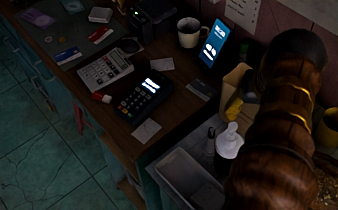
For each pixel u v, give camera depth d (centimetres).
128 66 117.4
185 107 109.6
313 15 92.6
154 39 126.5
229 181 31.2
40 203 174.6
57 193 177.1
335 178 84.8
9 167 187.1
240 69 98.4
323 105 108.2
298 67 40.6
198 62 118.3
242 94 56.5
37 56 140.5
